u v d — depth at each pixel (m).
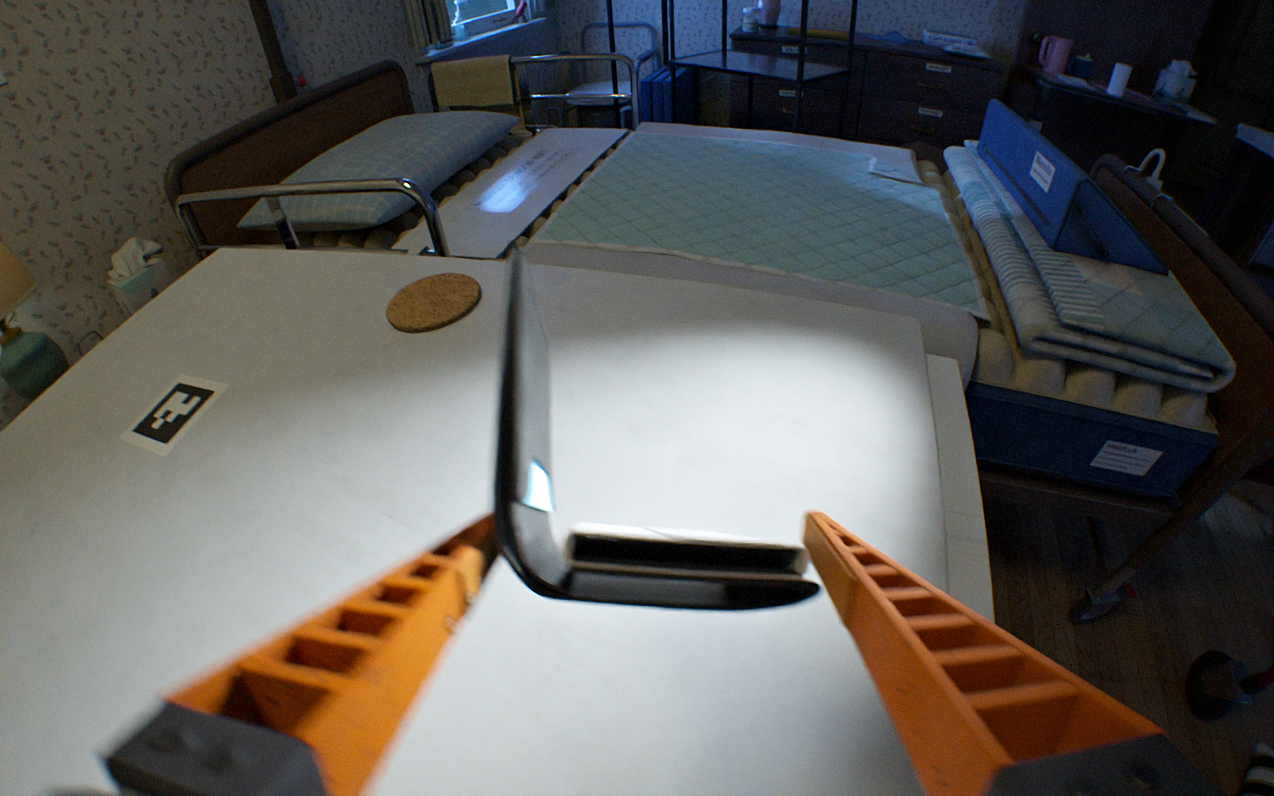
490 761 0.232
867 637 0.094
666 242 0.893
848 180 1.074
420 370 0.450
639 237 0.912
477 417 0.404
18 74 0.629
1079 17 1.598
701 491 0.342
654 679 0.259
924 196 1.011
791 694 0.246
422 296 0.524
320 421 0.414
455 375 0.442
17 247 0.717
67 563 0.315
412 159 1.063
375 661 0.074
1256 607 0.870
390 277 0.576
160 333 0.554
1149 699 0.802
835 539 0.122
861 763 0.217
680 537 0.124
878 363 0.418
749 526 0.321
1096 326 0.582
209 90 1.037
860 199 1.000
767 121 2.223
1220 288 0.631
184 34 0.923
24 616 0.279
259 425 0.416
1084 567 1.050
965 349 0.662
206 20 0.961
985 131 0.979
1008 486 0.778
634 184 1.092
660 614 0.285
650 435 0.380
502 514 0.133
